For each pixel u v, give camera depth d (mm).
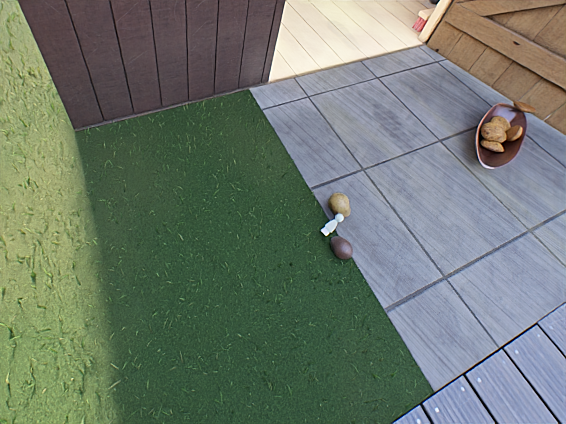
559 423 818
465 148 1392
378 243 1091
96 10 997
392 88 1617
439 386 848
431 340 914
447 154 1363
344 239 1040
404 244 1094
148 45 1156
